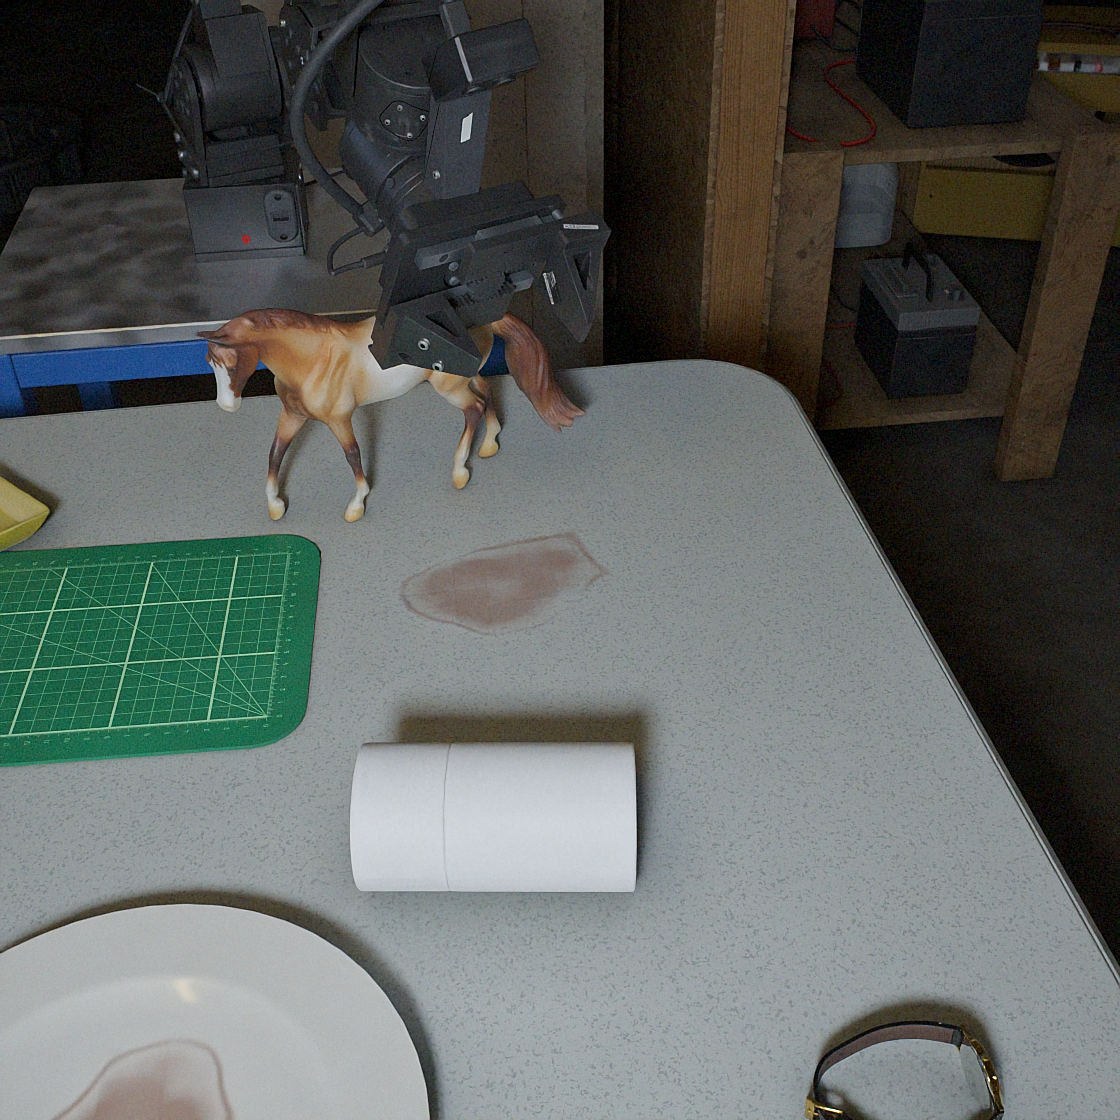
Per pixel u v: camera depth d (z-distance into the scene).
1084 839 1.566
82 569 0.791
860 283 2.472
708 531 0.815
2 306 1.114
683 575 0.780
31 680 0.714
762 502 0.838
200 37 1.082
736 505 0.836
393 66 0.690
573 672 0.715
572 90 1.697
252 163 1.144
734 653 0.725
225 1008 0.543
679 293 2.033
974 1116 0.511
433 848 0.561
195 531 0.824
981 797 0.640
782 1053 0.533
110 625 0.749
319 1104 0.508
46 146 3.003
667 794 0.644
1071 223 1.892
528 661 0.723
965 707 0.689
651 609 0.756
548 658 0.724
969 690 1.770
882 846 0.617
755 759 0.662
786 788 0.646
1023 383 2.047
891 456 2.224
